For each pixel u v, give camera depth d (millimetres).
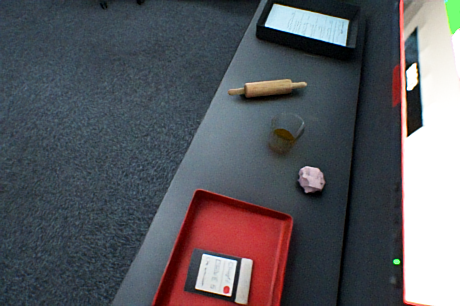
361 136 626
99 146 1412
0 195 1250
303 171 540
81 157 1373
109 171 1338
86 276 1089
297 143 618
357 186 557
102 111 1534
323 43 745
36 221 1195
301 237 506
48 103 1548
